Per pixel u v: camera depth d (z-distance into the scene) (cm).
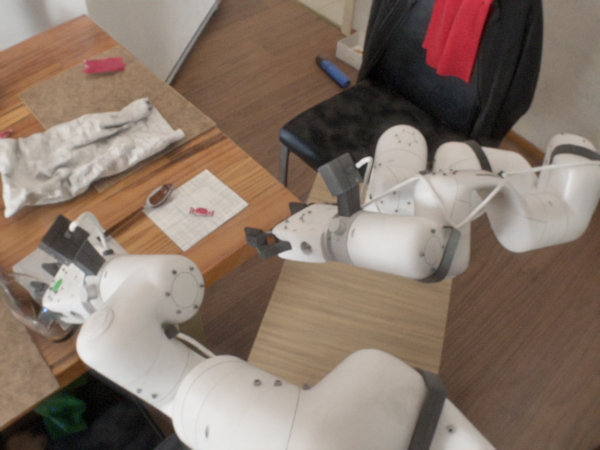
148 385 50.6
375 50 166.1
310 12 286.8
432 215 64.7
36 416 99.8
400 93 171.9
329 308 106.6
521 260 188.3
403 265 60.0
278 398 35.4
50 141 102.3
